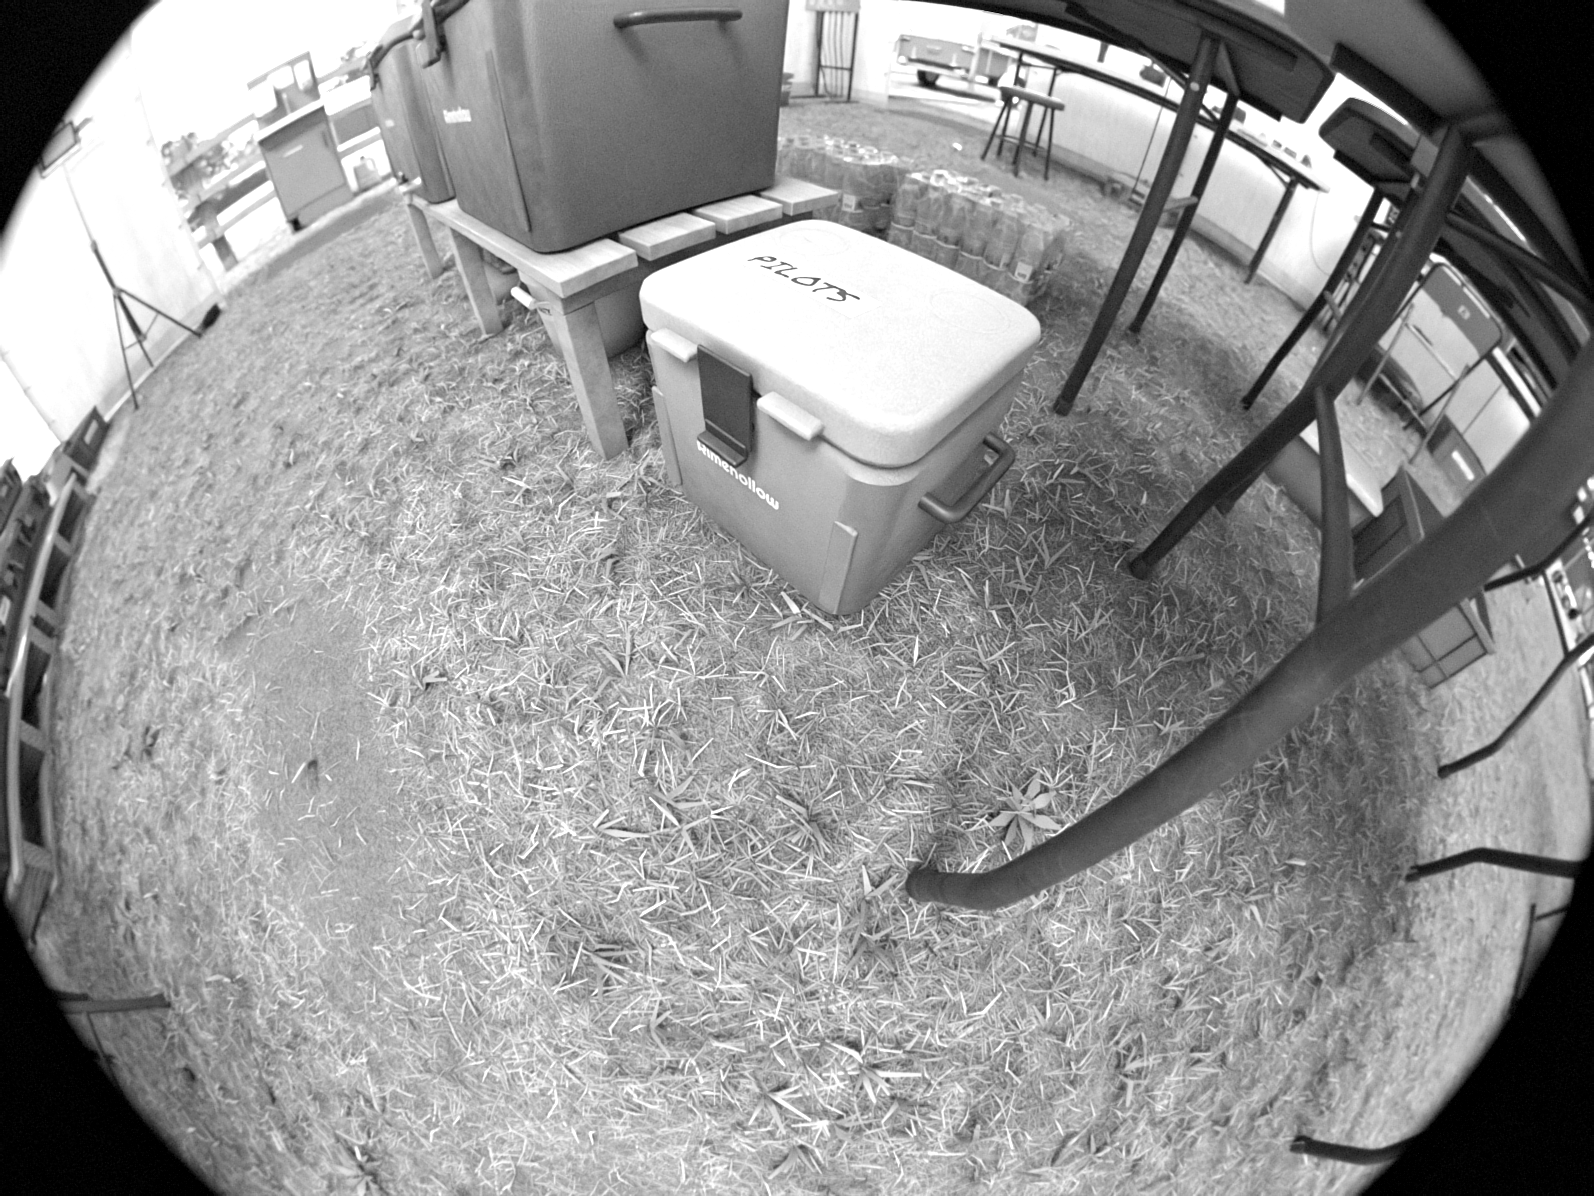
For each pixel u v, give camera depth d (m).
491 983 0.336
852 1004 0.357
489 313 0.831
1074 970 0.362
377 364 0.848
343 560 0.582
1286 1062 0.212
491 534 0.603
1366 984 0.230
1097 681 0.539
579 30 0.260
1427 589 0.074
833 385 0.334
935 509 0.427
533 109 0.304
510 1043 0.302
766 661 0.541
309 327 1.001
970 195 0.929
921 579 0.606
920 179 0.981
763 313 0.381
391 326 0.936
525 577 0.578
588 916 0.391
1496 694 0.453
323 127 1.486
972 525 0.654
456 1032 0.295
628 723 0.500
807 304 0.391
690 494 0.629
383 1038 0.266
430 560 0.591
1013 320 0.405
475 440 0.711
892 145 1.893
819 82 3.031
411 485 0.660
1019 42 1.444
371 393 0.791
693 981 0.357
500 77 0.268
